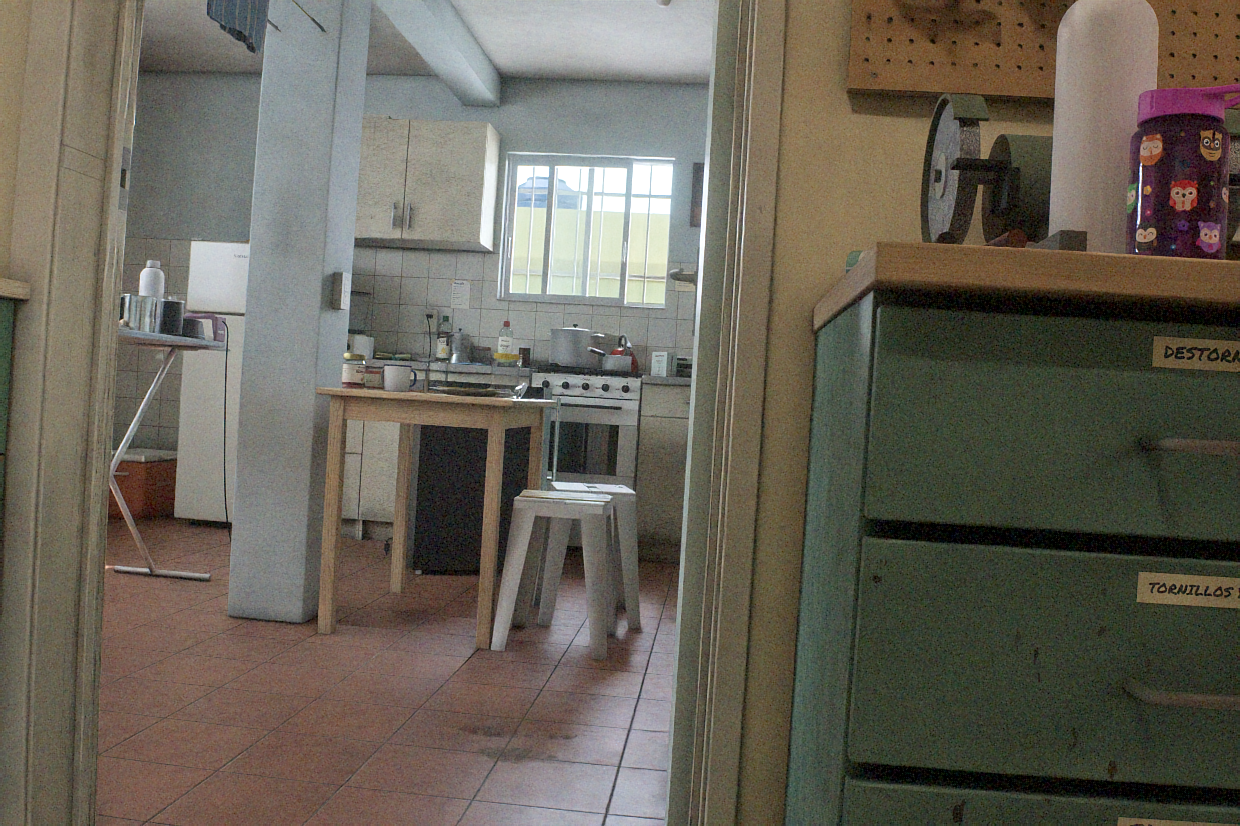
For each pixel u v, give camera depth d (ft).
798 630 3.890
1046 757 2.381
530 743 7.214
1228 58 3.778
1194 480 2.352
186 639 9.365
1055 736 2.379
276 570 10.332
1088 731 2.372
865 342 2.568
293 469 10.320
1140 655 2.361
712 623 4.093
